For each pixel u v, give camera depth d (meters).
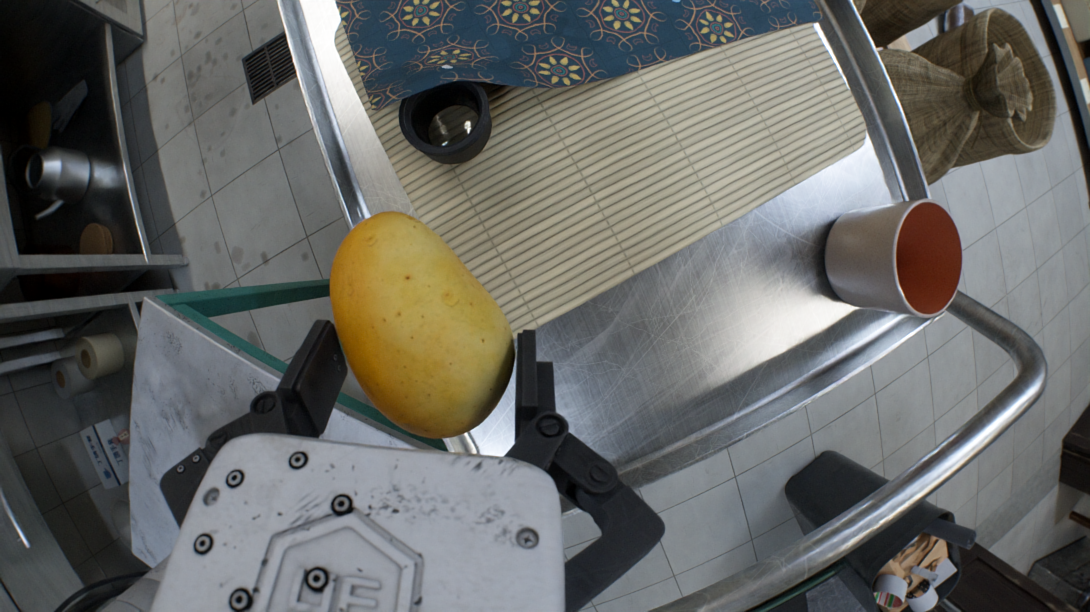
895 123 0.251
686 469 1.133
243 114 1.017
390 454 0.096
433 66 0.224
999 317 0.204
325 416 0.146
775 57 0.258
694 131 0.264
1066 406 1.160
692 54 0.258
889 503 0.163
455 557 0.077
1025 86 0.356
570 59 0.252
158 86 0.995
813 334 0.283
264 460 0.088
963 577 1.018
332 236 1.059
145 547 0.356
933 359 1.115
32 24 0.612
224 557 0.066
